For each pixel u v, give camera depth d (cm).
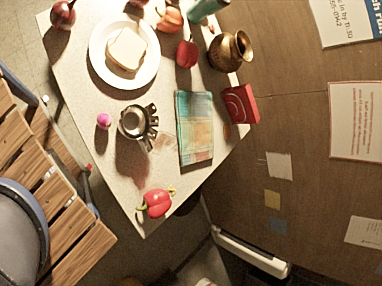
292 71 52.5
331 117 46.2
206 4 45.3
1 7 52.8
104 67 39.2
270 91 65.0
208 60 60.9
